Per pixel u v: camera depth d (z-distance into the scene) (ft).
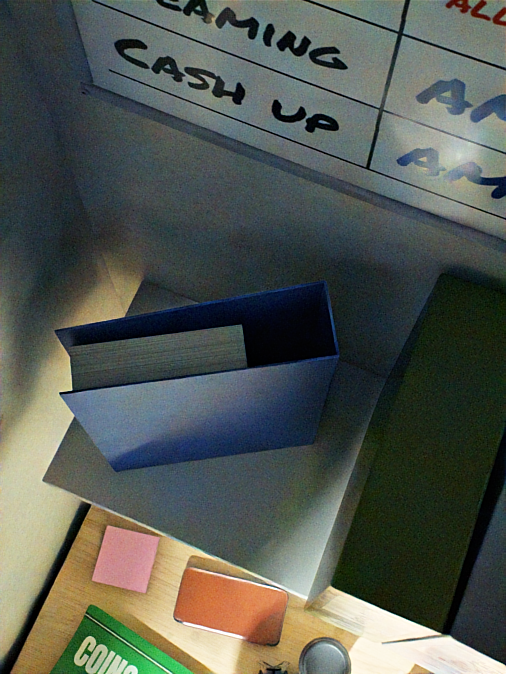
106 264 3.411
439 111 1.710
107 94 2.143
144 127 2.323
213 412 2.585
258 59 1.792
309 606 2.728
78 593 4.338
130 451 2.894
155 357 2.295
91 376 2.280
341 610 2.394
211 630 4.237
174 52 1.890
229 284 3.074
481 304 2.194
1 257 2.529
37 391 3.233
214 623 4.244
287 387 2.446
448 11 1.478
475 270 2.293
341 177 2.061
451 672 2.660
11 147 2.341
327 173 2.070
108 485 3.144
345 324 2.973
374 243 2.378
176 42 1.856
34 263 2.763
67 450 3.182
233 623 4.244
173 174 2.495
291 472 3.158
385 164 1.941
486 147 1.752
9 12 2.098
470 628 1.968
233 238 2.716
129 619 4.302
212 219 2.655
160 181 2.569
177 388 2.312
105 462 3.169
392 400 2.206
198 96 2.002
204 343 2.307
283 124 1.962
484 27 1.479
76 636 4.221
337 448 3.184
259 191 2.377
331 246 2.496
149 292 3.365
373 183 2.029
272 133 2.012
